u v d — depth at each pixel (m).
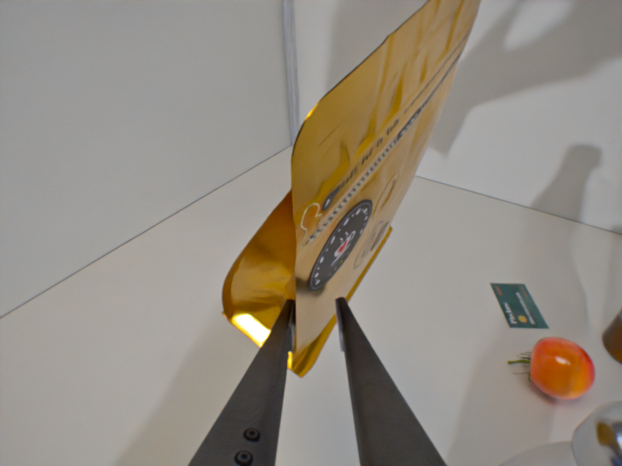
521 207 0.703
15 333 0.513
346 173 0.090
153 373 0.453
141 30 0.560
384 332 0.486
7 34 0.431
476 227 0.659
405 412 0.076
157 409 0.415
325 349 0.469
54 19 0.464
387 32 0.692
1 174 0.477
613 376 0.417
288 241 0.143
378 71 0.077
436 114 0.158
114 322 0.522
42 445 0.387
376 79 0.079
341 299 0.155
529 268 0.568
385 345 0.470
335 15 0.738
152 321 0.520
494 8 0.568
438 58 0.117
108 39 0.526
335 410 0.405
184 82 0.655
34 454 0.379
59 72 0.491
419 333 0.482
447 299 0.526
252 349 0.475
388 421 0.073
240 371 0.450
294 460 0.366
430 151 0.768
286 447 0.376
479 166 0.719
